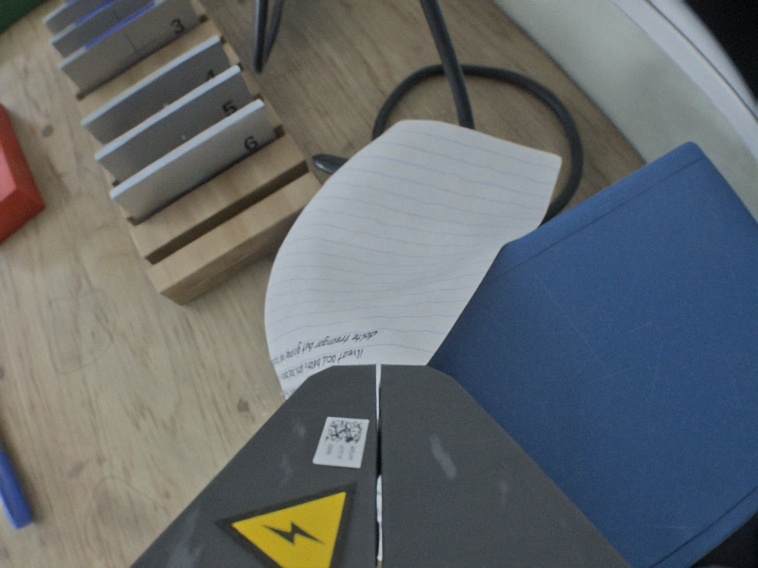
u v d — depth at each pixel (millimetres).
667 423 116
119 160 231
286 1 288
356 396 88
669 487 112
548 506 60
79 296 270
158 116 221
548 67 244
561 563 52
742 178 172
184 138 242
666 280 123
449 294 126
